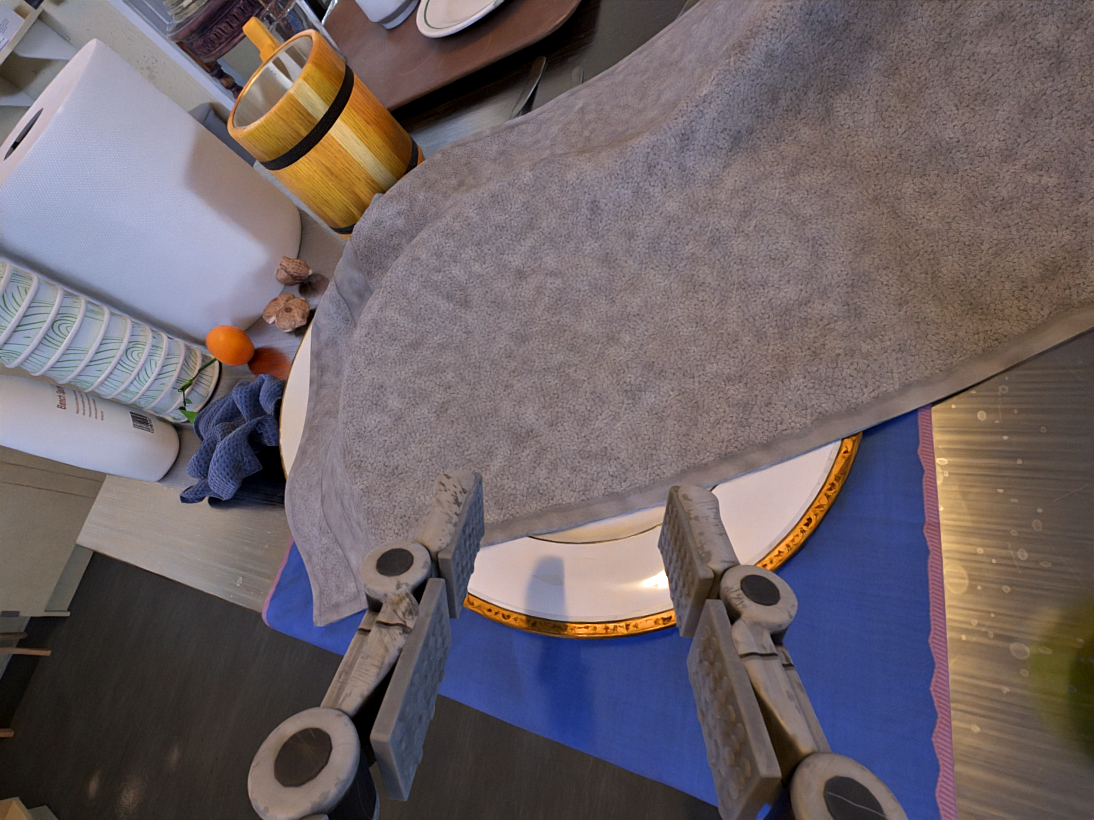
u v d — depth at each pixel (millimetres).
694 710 198
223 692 1598
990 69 215
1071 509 169
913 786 161
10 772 2018
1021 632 164
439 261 280
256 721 1486
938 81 223
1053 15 203
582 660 226
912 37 224
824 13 217
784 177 239
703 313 240
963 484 185
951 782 158
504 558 224
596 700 216
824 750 84
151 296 445
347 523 284
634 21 385
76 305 406
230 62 2713
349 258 363
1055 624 161
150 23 1823
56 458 412
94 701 1919
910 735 167
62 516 2212
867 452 203
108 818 1641
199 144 437
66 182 359
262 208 481
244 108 382
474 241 280
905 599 180
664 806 928
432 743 1194
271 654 1558
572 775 1022
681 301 247
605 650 223
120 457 439
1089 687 152
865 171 231
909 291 210
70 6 1821
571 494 231
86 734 1866
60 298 394
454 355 268
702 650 102
